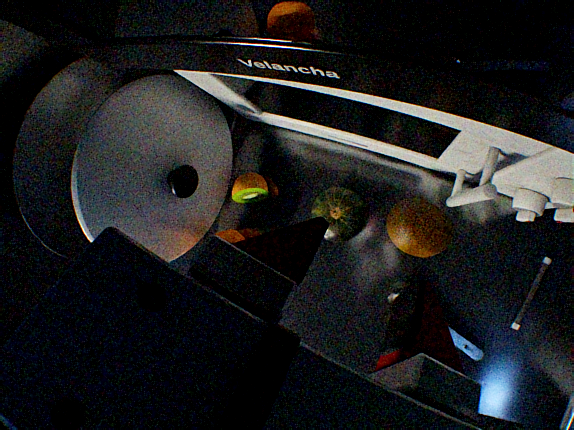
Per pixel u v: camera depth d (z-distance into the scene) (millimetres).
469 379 85
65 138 334
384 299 457
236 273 83
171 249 459
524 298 393
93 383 53
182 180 389
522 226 394
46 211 342
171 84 378
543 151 200
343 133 404
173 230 444
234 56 178
